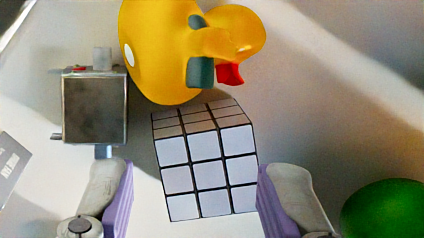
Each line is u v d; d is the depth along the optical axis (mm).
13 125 372
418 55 302
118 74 315
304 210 120
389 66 307
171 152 293
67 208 384
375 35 304
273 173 137
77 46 345
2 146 353
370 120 319
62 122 333
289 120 329
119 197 136
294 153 335
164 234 373
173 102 289
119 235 130
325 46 311
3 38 634
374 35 304
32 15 347
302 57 316
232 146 285
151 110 347
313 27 310
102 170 150
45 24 345
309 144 331
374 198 298
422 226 280
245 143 282
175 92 278
